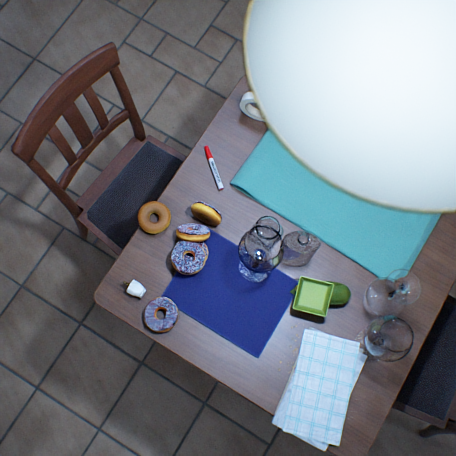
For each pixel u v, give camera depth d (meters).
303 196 1.620
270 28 0.651
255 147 1.657
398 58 0.560
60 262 2.322
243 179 1.610
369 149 0.604
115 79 1.696
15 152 1.490
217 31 2.636
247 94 1.607
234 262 1.565
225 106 1.700
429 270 1.575
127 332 2.250
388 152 0.599
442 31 0.539
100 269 2.317
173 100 2.534
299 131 0.631
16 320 2.254
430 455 2.148
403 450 2.151
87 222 1.895
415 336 1.525
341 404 1.463
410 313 1.541
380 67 0.570
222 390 2.197
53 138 1.621
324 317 1.534
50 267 2.315
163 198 1.617
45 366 2.208
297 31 0.622
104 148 2.464
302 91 0.619
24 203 2.390
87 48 2.597
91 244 2.347
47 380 2.194
